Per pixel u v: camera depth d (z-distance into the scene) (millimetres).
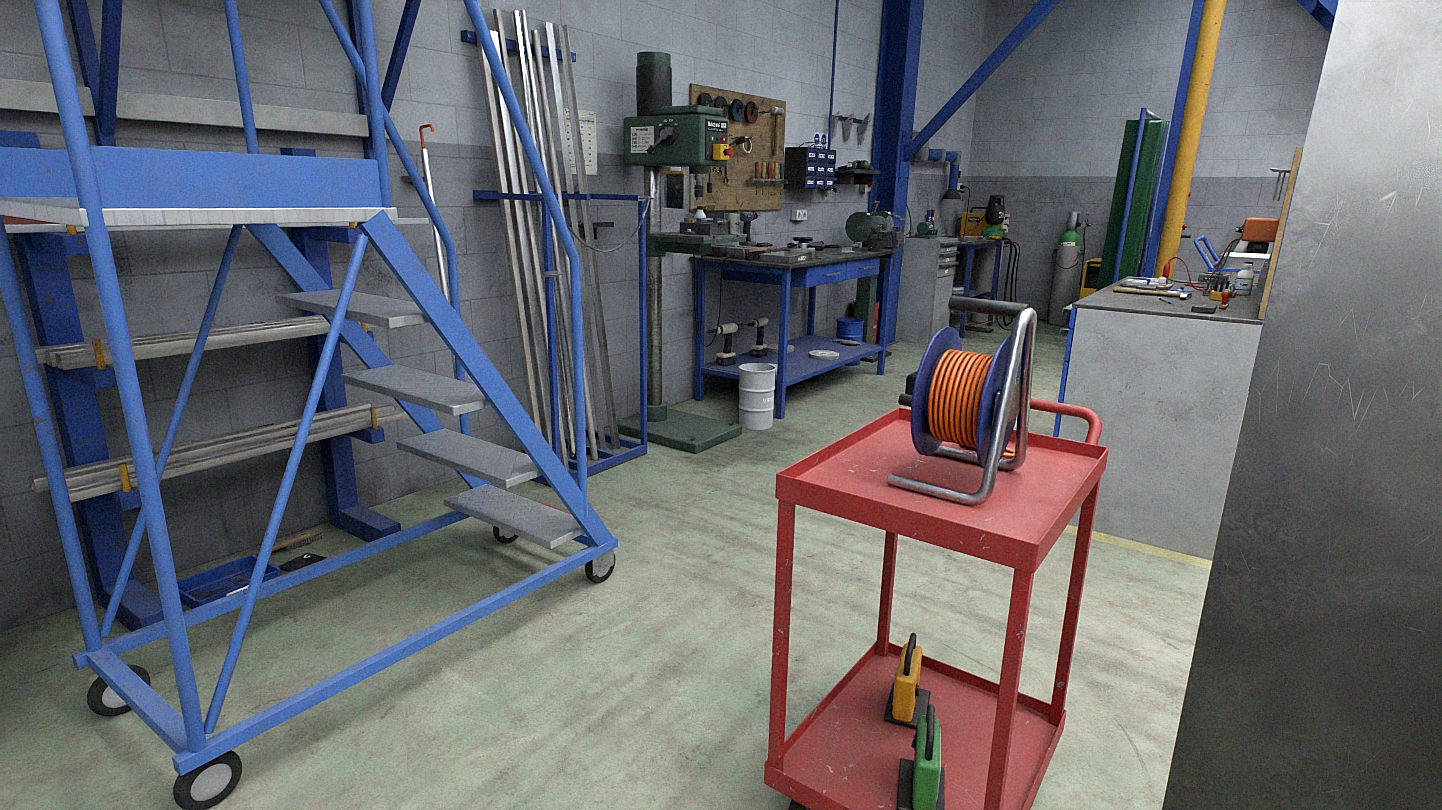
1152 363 2826
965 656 2228
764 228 5175
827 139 5655
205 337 1968
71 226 1953
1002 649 2267
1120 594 2595
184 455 2341
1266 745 916
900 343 6703
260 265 2654
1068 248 7540
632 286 4202
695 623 2362
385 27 2863
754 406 4203
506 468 2232
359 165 1633
